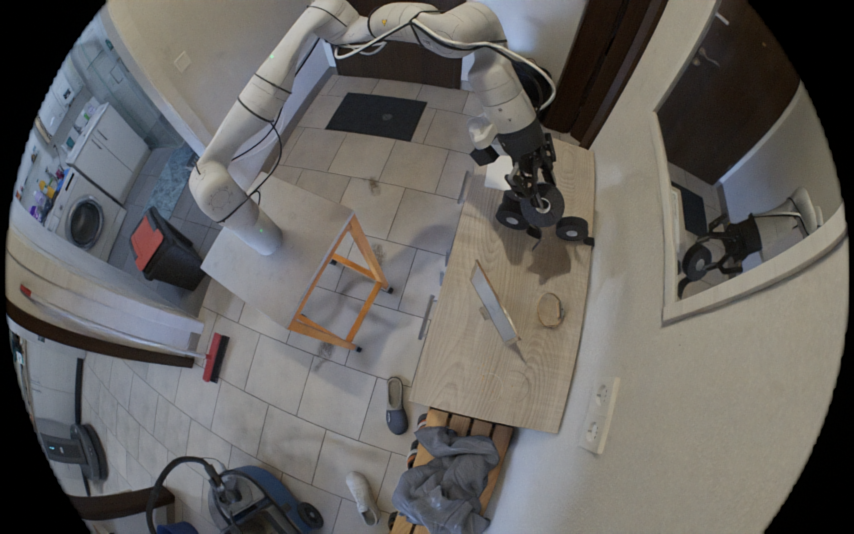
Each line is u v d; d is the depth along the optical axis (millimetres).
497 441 960
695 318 316
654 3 382
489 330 706
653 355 397
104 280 926
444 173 1826
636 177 573
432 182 1808
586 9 1011
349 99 2034
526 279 739
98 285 773
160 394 1440
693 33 287
